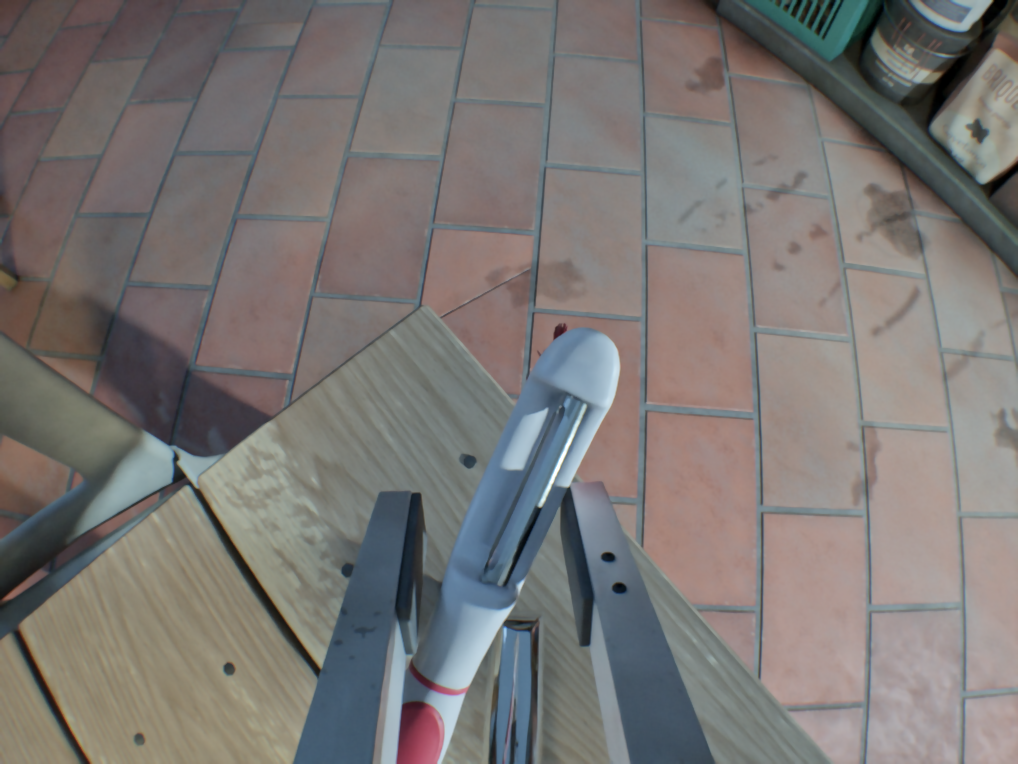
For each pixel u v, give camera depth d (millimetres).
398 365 328
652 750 72
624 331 1204
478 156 1348
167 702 266
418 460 311
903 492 1091
